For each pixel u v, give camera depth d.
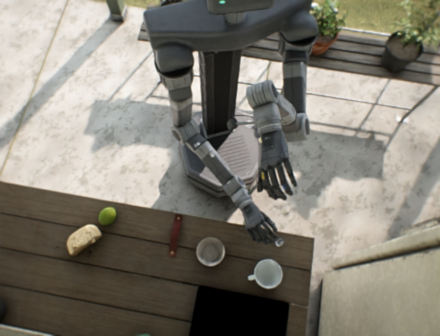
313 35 1.196
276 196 0.931
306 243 1.380
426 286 1.033
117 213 1.418
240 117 2.225
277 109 0.950
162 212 1.419
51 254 1.368
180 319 1.296
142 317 1.297
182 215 1.412
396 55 1.972
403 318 1.126
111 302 1.314
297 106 1.219
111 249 1.374
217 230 1.396
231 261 1.359
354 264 1.660
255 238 1.319
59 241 1.384
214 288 1.220
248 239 1.385
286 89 1.234
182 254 1.367
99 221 1.372
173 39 1.140
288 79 1.231
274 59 2.112
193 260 1.360
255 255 1.366
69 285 1.333
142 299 1.317
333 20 1.852
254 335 1.248
